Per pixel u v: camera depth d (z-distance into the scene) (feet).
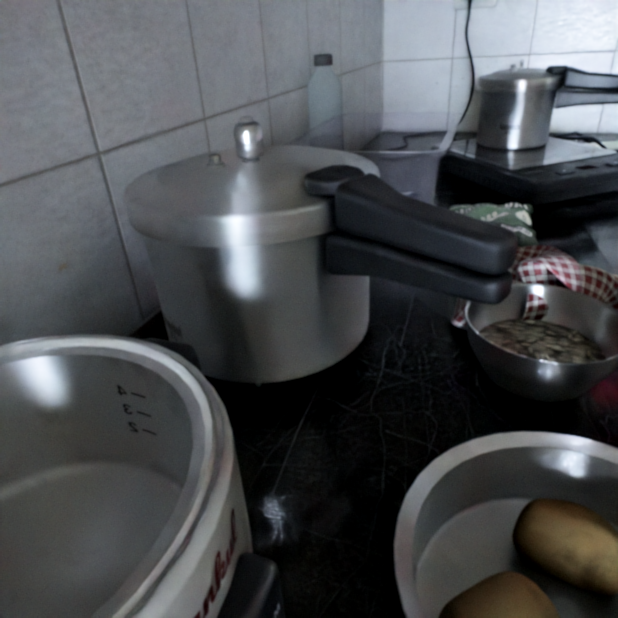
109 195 1.666
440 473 0.974
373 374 1.536
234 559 0.690
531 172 2.747
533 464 1.043
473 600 0.802
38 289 1.452
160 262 1.318
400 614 0.908
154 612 0.516
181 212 1.154
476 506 1.083
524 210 2.355
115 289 1.751
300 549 1.035
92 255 1.630
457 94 4.616
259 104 2.564
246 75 2.404
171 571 0.546
